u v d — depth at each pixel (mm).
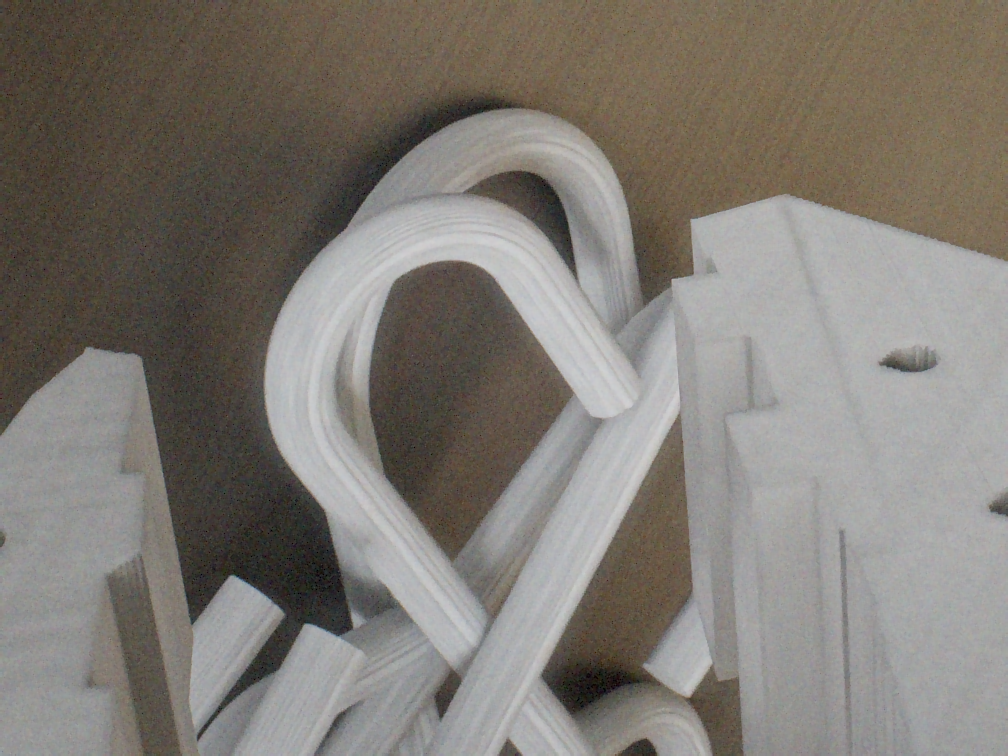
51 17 234
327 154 264
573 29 288
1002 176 365
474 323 288
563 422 288
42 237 239
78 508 99
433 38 272
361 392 268
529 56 284
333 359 254
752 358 106
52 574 96
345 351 265
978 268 110
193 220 253
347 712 277
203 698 254
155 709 100
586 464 277
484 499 297
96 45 239
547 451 286
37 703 90
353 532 262
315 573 279
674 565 328
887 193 344
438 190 269
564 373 272
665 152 306
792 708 102
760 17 313
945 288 108
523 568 274
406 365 281
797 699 102
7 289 238
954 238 359
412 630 273
